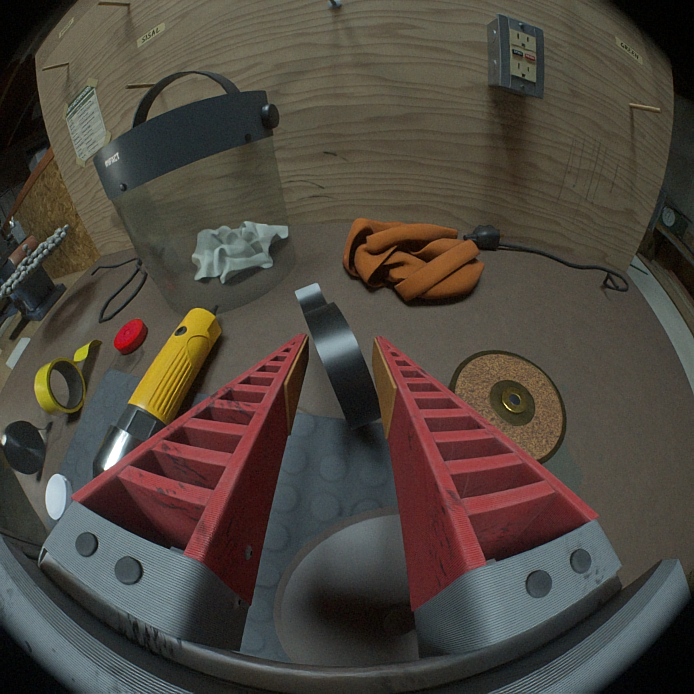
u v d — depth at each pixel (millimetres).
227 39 163
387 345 113
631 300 238
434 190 325
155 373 170
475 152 262
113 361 249
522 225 323
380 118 258
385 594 95
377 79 213
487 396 158
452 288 240
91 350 268
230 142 164
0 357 389
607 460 122
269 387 71
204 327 217
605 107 107
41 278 459
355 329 244
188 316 218
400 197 347
